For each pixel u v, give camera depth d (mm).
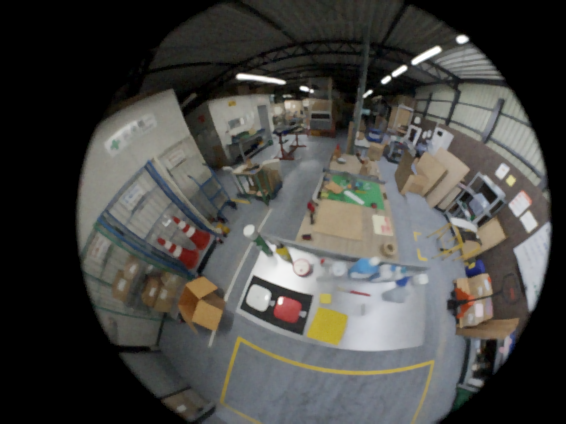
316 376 658
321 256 781
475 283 768
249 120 3614
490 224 793
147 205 677
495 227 667
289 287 655
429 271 1337
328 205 1132
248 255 1627
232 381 456
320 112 4368
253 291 608
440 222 1940
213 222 2023
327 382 597
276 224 1982
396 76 2416
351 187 1294
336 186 1299
